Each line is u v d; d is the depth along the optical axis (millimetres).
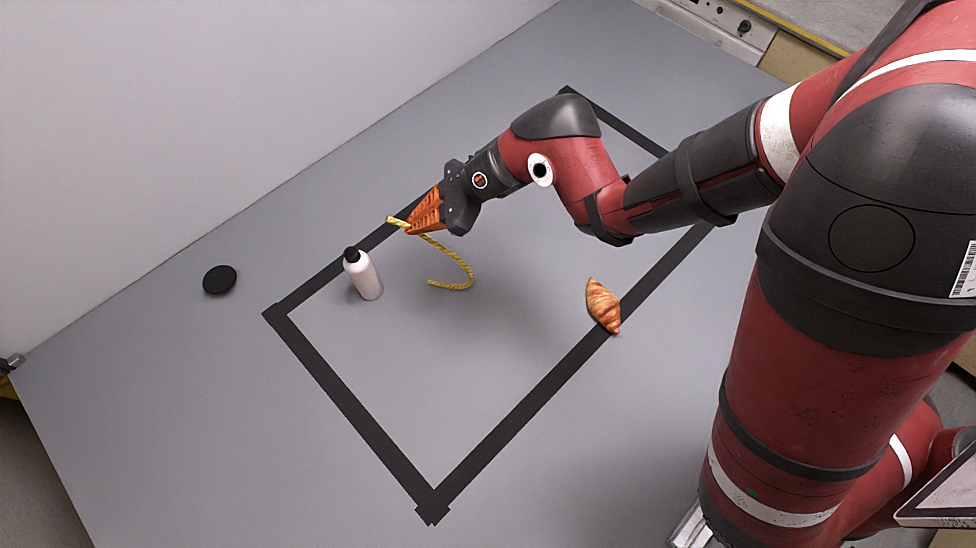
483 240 1082
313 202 1135
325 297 1018
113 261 974
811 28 1398
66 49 706
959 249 198
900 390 251
